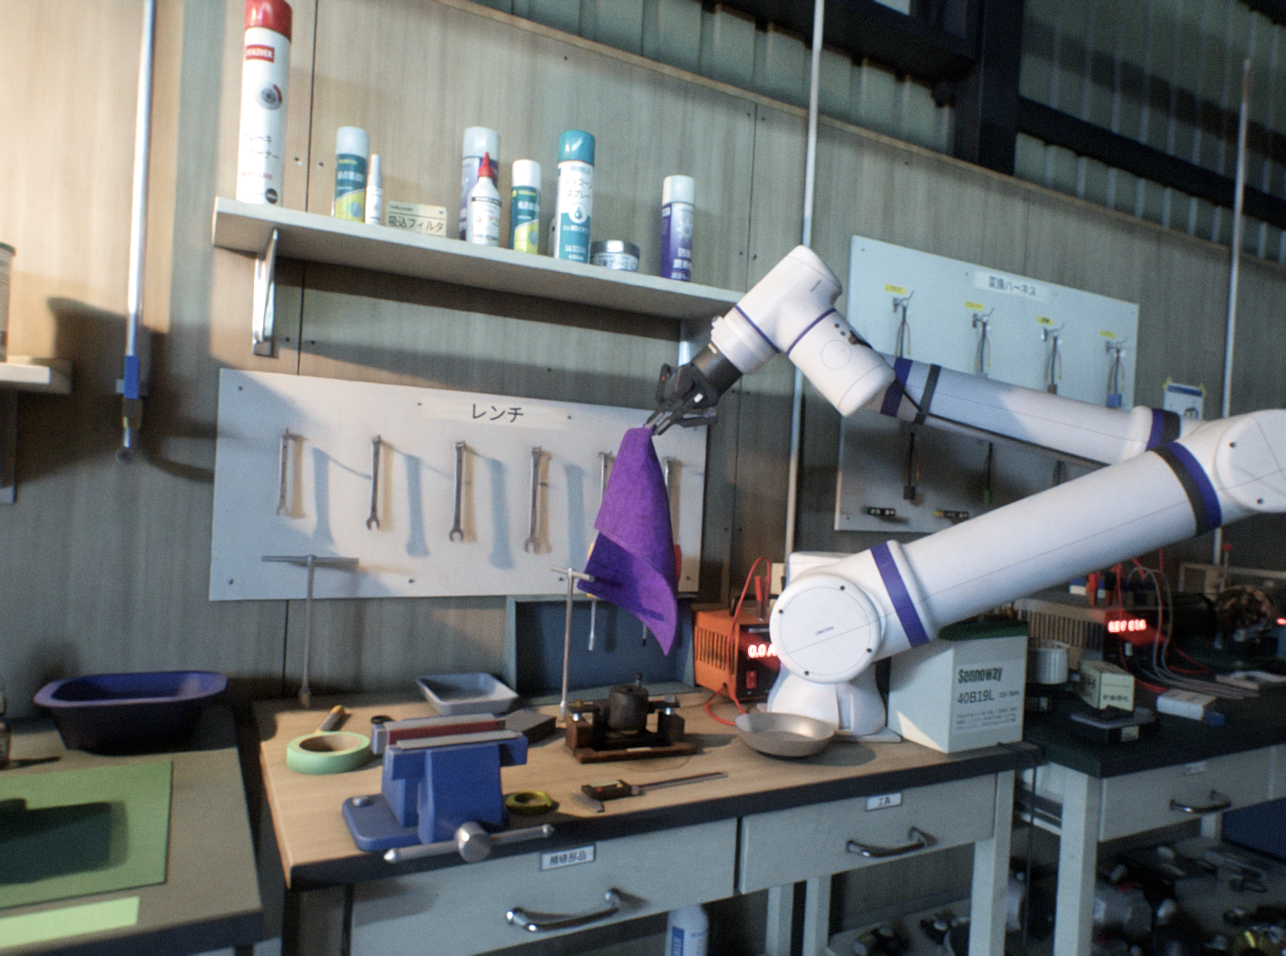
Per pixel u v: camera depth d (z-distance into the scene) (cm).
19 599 126.6
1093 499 114.2
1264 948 185.4
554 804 103.8
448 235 154.9
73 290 128.3
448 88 153.8
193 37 134.4
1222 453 108.6
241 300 139.2
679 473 178.7
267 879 138.0
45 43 125.4
